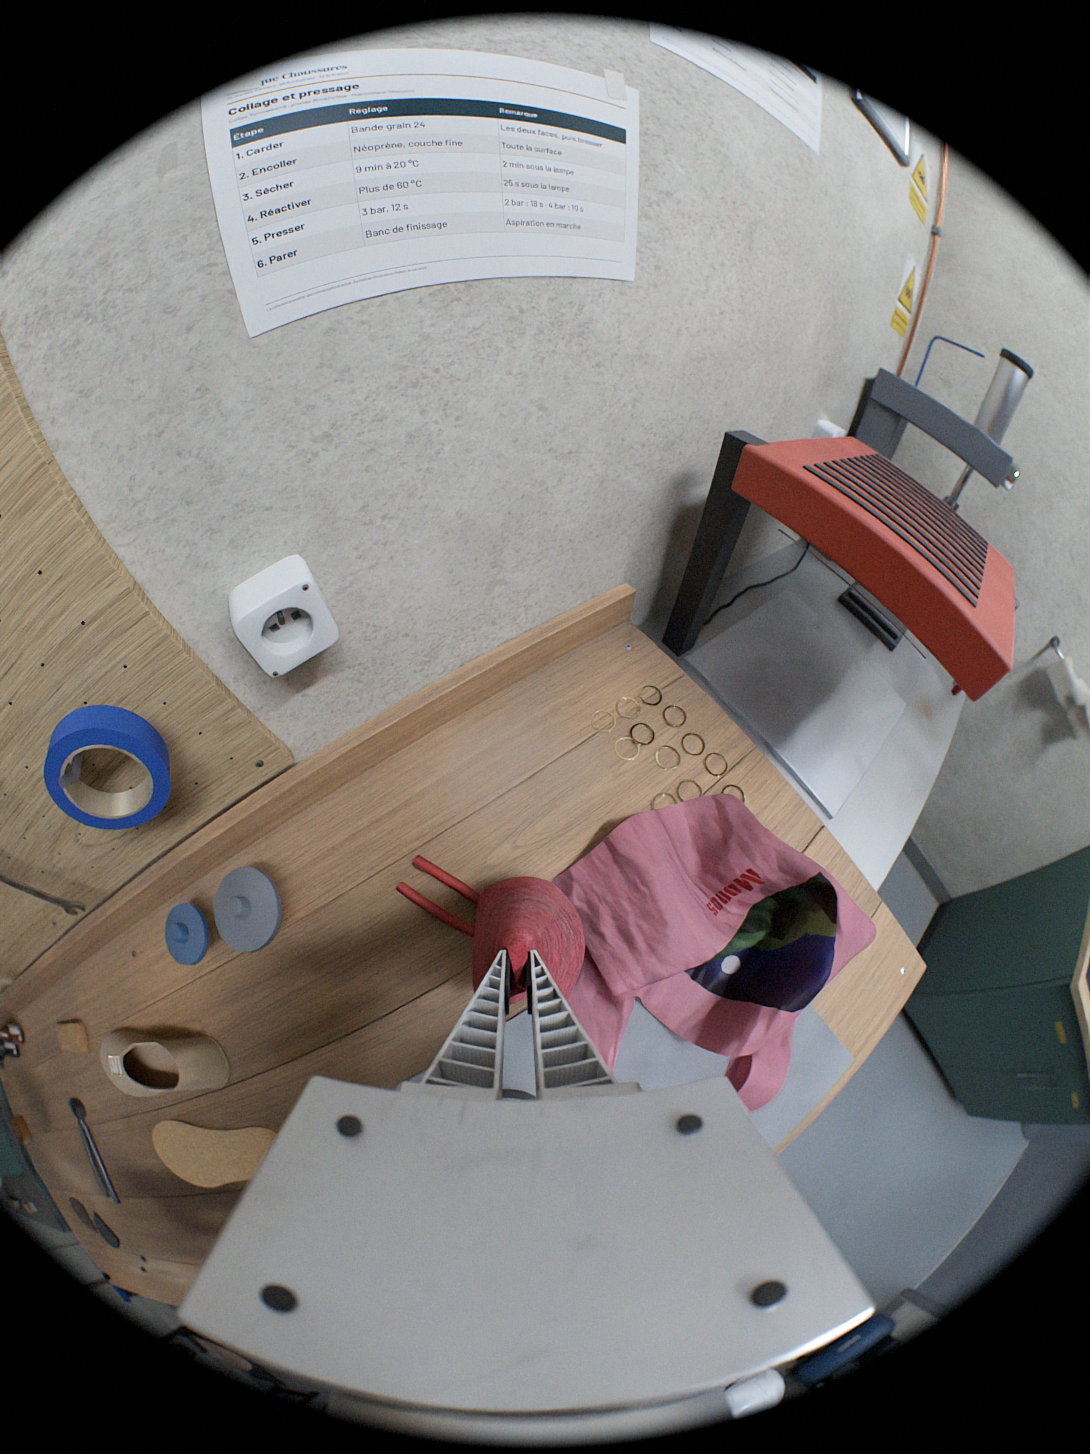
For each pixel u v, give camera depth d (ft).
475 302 0.563
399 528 0.962
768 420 1.381
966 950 2.362
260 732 1.079
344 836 1.425
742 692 1.909
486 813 1.473
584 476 1.174
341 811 1.474
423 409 0.735
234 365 0.413
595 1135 0.195
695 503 1.617
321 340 0.479
